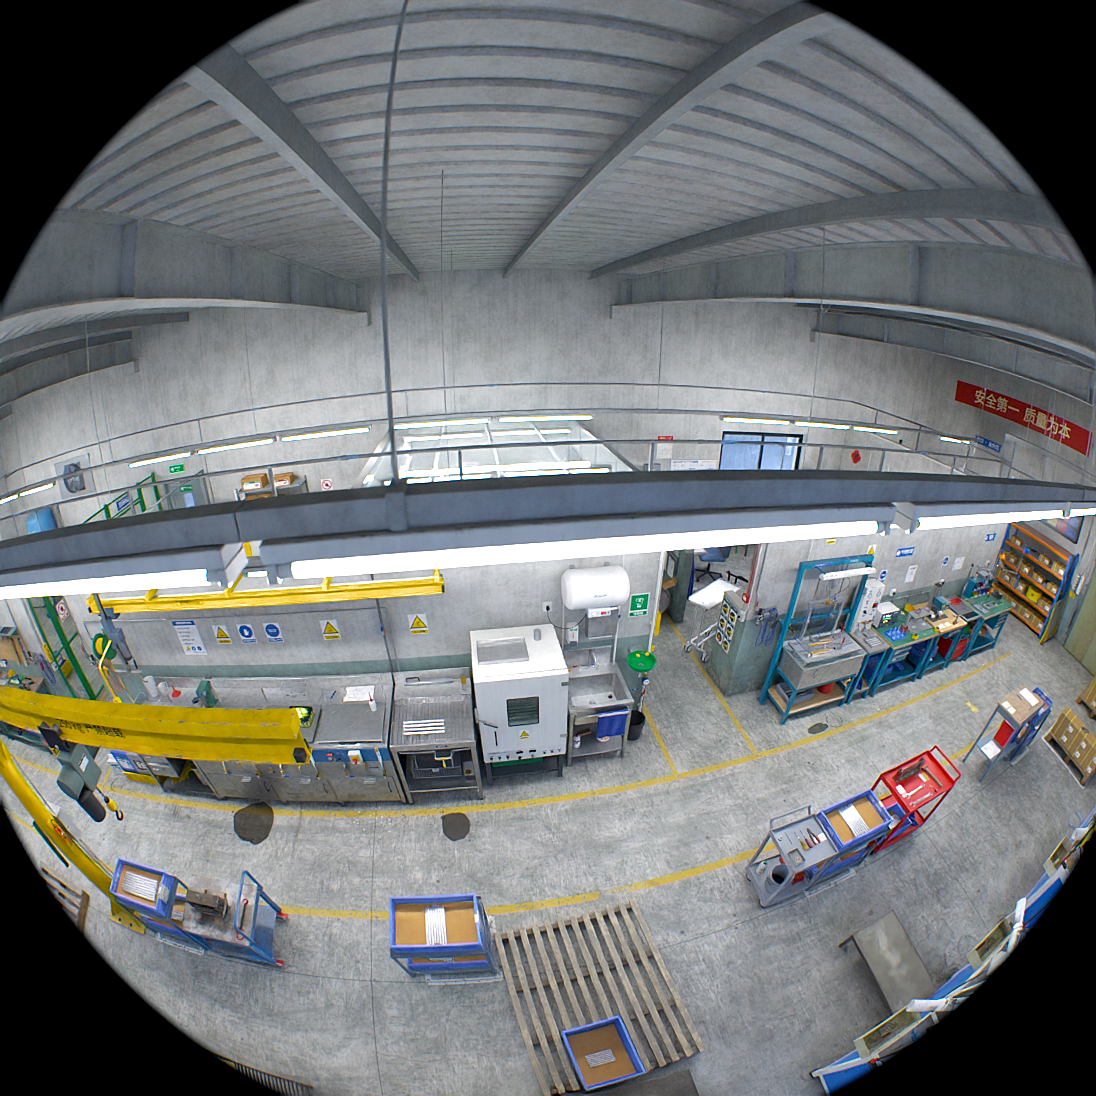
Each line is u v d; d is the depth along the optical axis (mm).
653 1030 2176
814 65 685
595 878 3481
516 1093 1682
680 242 3867
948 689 5181
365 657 4334
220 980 2009
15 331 1760
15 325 647
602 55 924
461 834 3862
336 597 3438
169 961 1924
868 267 2286
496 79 1095
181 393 6234
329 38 606
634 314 7246
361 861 3478
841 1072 1165
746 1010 2208
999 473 5092
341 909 3005
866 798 3249
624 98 1210
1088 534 4890
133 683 3949
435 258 5219
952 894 2561
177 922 2251
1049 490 1010
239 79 580
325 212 2498
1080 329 934
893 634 5093
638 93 1184
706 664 6106
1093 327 835
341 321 6441
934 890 2693
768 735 4904
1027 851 2514
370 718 3949
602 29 737
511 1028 2225
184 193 1376
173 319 5256
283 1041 1694
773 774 4394
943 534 5214
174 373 6048
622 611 4631
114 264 1162
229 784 3660
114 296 1239
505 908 3206
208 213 1809
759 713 5234
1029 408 6080
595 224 3530
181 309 5178
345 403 7034
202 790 3734
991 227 1305
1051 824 2616
